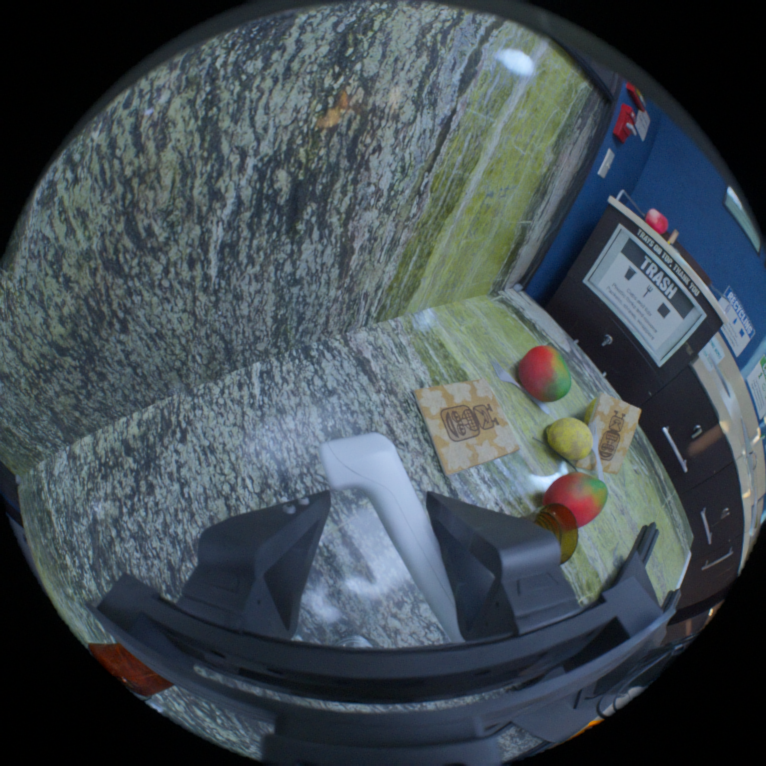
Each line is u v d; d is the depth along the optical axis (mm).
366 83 174
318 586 274
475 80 198
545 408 504
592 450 428
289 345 459
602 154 448
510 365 556
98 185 101
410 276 488
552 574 54
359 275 422
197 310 300
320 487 352
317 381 447
